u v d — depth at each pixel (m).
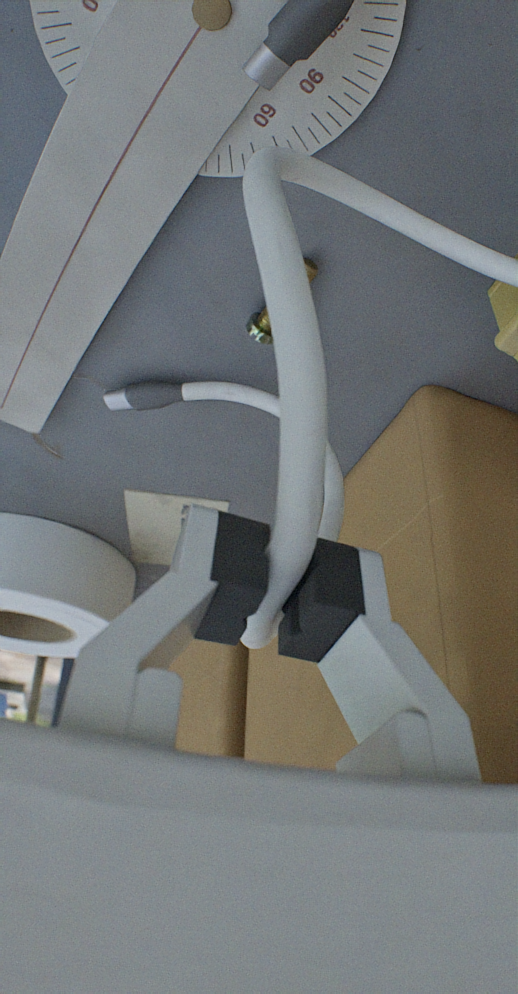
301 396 0.080
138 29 0.111
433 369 0.226
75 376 0.228
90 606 0.338
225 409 0.249
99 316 0.192
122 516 0.335
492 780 0.151
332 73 0.126
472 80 0.128
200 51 0.117
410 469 0.228
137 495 0.311
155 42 0.114
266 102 0.132
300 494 0.084
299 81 0.127
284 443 0.083
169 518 0.334
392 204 0.146
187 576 0.080
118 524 0.344
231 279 0.187
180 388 0.224
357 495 0.275
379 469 0.257
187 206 0.162
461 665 0.171
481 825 0.060
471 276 0.185
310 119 0.137
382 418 0.254
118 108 0.129
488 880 0.056
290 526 0.086
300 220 0.167
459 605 0.180
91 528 0.349
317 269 0.179
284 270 0.082
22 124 0.135
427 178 0.154
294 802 0.055
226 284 0.189
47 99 0.129
